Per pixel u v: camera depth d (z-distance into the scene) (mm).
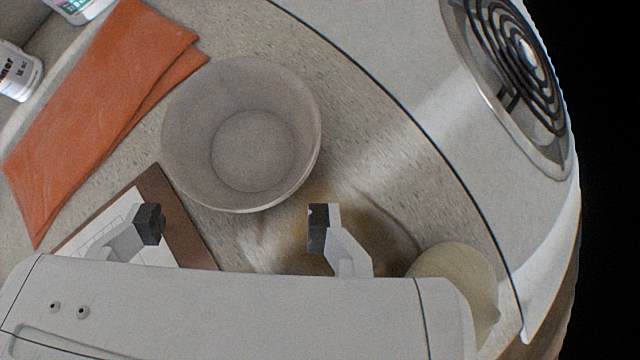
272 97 188
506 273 104
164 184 241
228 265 213
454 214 135
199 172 209
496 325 103
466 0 98
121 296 111
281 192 176
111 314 106
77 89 303
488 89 111
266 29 211
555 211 67
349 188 176
